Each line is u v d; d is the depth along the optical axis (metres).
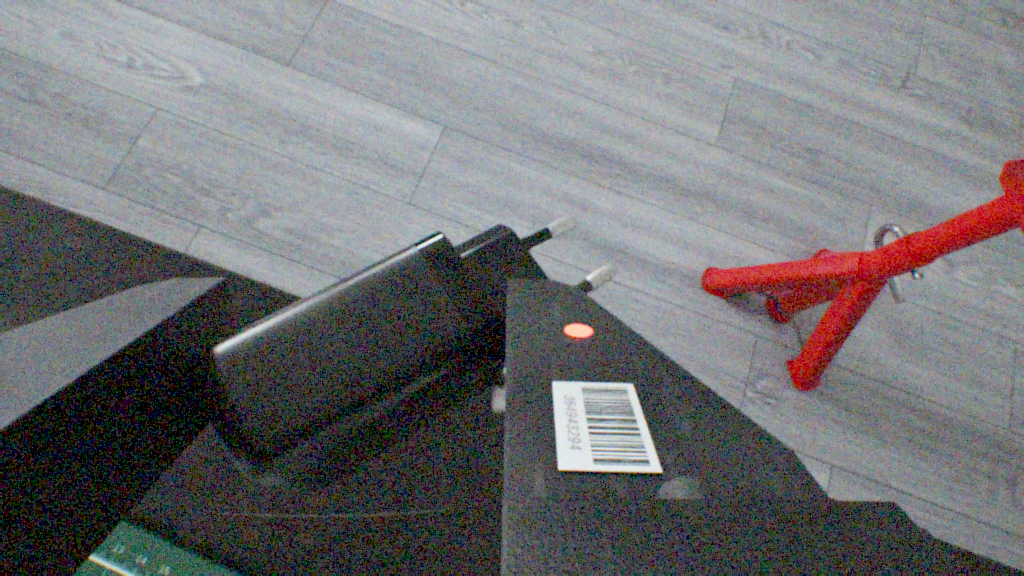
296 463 0.092
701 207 1.117
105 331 0.087
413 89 1.122
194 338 0.100
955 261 1.144
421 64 1.140
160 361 0.090
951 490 1.009
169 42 1.092
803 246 1.117
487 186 1.079
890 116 1.230
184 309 0.097
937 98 1.258
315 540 0.220
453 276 0.104
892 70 1.267
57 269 0.239
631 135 1.146
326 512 0.223
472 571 0.223
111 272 0.241
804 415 1.019
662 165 1.134
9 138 1.005
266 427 0.090
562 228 0.137
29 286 0.235
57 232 0.243
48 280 0.237
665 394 0.072
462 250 0.127
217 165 1.032
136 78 1.063
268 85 1.089
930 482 1.009
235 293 0.244
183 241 0.986
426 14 1.175
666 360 0.081
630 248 1.075
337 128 1.079
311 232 1.016
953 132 1.236
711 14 1.257
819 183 1.162
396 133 1.090
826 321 0.922
